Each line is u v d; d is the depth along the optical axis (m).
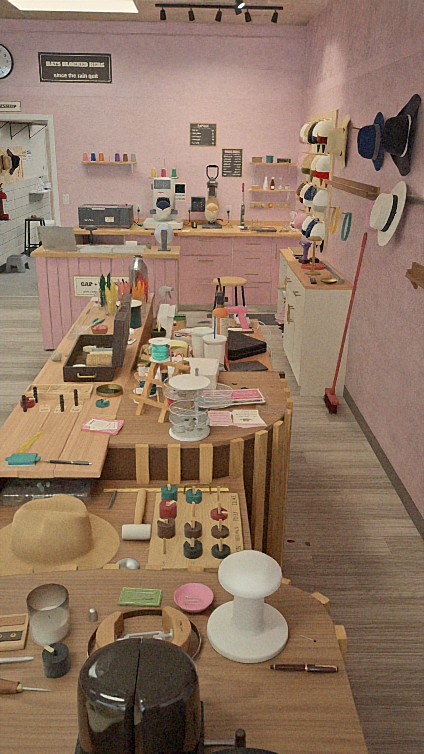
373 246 4.020
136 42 6.710
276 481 2.119
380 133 3.796
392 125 3.258
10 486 1.894
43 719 1.055
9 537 1.628
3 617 1.258
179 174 7.208
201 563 1.544
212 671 1.157
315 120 5.733
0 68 6.743
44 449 1.847
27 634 1.236
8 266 9.070
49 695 1.101
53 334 5.699
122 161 7.143
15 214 9.776
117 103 6.924
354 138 4.543
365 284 4.211
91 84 6.845
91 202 7.298
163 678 0.904
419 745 2.033
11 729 1.037
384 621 2.559
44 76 6.803
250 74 6.846
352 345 4.562
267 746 1.015
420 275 3.114
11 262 9.058
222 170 7.194
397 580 2.802
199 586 1.351
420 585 2.773
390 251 3.664
